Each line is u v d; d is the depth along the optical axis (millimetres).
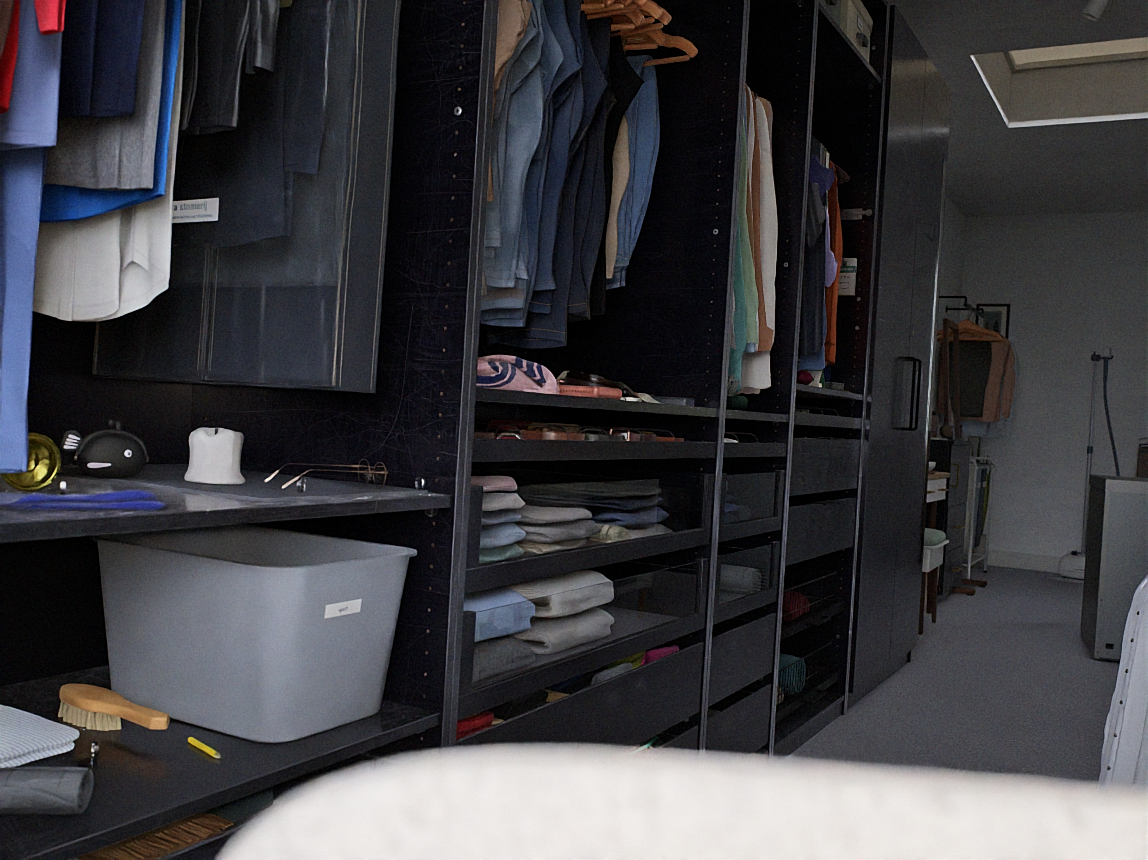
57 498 1073
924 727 3438
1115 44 5405
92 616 1688
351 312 1431
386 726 1481
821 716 3303
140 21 1168
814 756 3069
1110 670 4467
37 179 1162
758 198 2760
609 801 235
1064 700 3902
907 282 3874
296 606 1357
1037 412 7816
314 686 1405
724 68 2438
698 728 2435
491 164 2002
